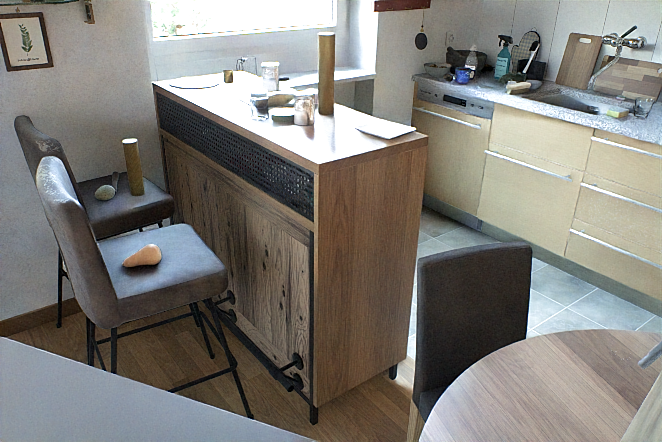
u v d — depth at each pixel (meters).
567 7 3.234
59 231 1.535
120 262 1.798
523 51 3.487
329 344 1.935
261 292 2.153
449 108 3.387
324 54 1.951
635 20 2.961
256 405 2.180
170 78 2.822
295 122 1.936
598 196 2.766
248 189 1.999
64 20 2.213
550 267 3.163
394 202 1.866
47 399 0.400
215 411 0.392
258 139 1.842
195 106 2.178
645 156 2.534
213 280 1.765
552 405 1.178
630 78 3.021
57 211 1.459
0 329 2.500
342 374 2.048
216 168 2.175
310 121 1.925
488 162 3.254
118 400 0.400
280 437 0.372
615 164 2.655
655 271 2.637
